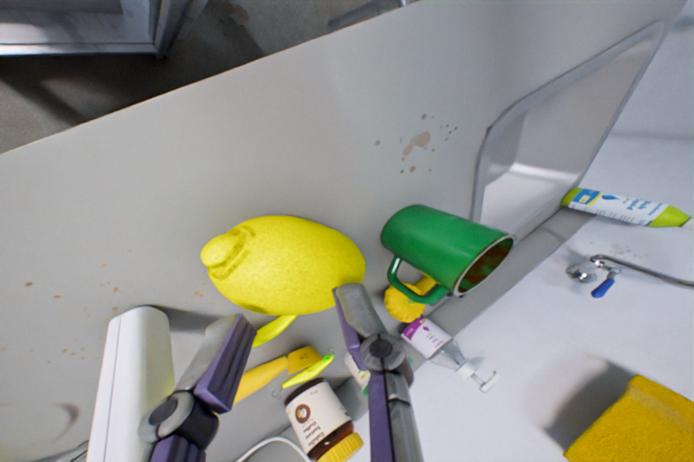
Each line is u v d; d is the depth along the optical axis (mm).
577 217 610
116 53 545
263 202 149
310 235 119
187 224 132
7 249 98
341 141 155
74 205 102
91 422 177
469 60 174
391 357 59
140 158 105
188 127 107
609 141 837
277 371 257
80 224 106
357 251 144
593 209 552
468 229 188
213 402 66
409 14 132
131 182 108
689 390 360
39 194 94
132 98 682
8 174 87
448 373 459
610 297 480
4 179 87
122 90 662
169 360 125
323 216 184
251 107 116
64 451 179
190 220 131
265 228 114
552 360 431
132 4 504
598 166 761
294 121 131
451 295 509
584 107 435
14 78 559
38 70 571
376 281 297
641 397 328
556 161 541
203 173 122
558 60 235
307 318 258
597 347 427
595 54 268
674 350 397
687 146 721
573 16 209
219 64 741
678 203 591
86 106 644
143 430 55
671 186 633
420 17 136
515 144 555
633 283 487
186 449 54
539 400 396
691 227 459
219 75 103
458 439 388
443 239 189
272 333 210
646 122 776
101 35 506
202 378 67
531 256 564
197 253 145
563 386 401
